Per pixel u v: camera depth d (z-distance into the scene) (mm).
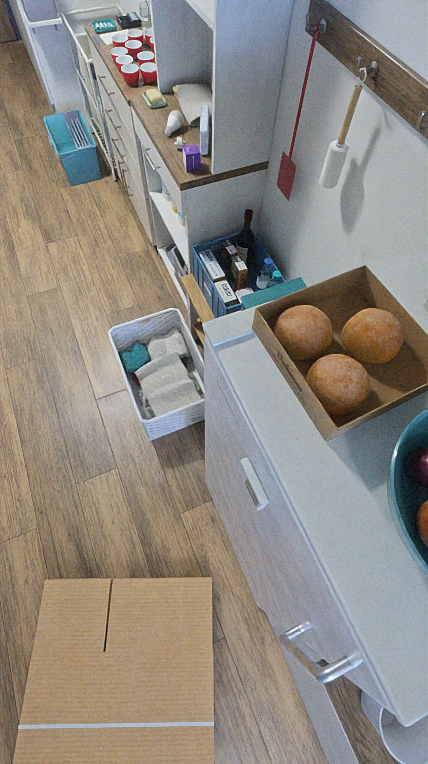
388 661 397
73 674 1299
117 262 2300
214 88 1089
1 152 2764
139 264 2296
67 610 1384
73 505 1650
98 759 1202
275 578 795
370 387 509
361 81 822
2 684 1364
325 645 575
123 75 1583
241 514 939
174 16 1362
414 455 449
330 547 446
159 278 2249
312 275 1371
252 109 1184
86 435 1796
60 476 1706
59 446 1769
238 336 573
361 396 489
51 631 1354
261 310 553
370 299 604
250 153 1315
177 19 1373
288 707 1351
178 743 1223
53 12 2163
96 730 1233
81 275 2247
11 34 3478
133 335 1903
